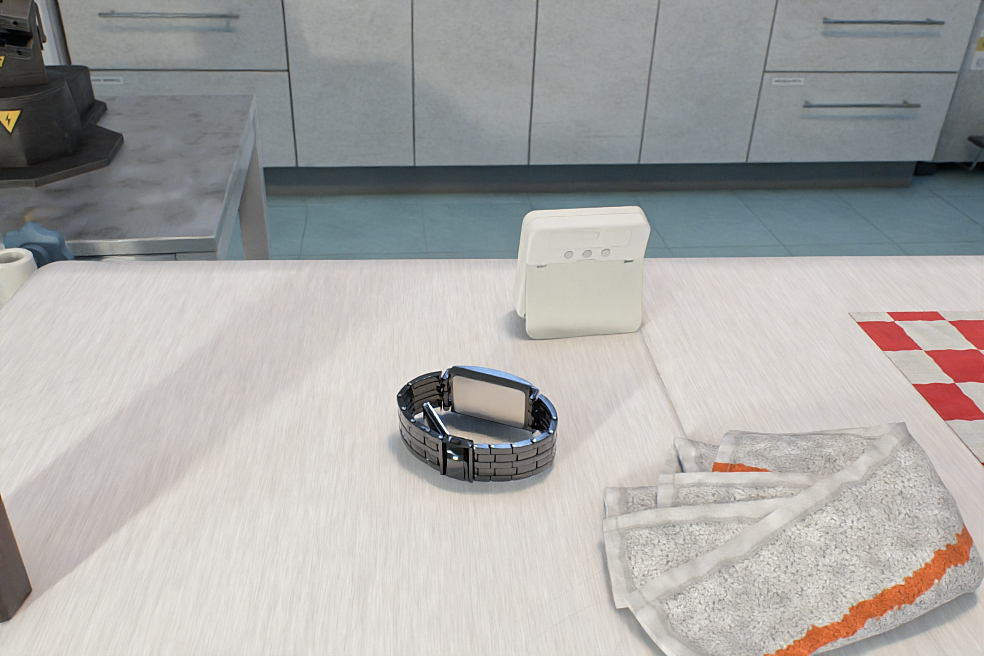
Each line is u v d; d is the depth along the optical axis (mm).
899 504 407
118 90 2072
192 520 436
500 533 435
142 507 443
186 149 1018
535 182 2382
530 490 463
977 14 2349
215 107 1161
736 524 413
